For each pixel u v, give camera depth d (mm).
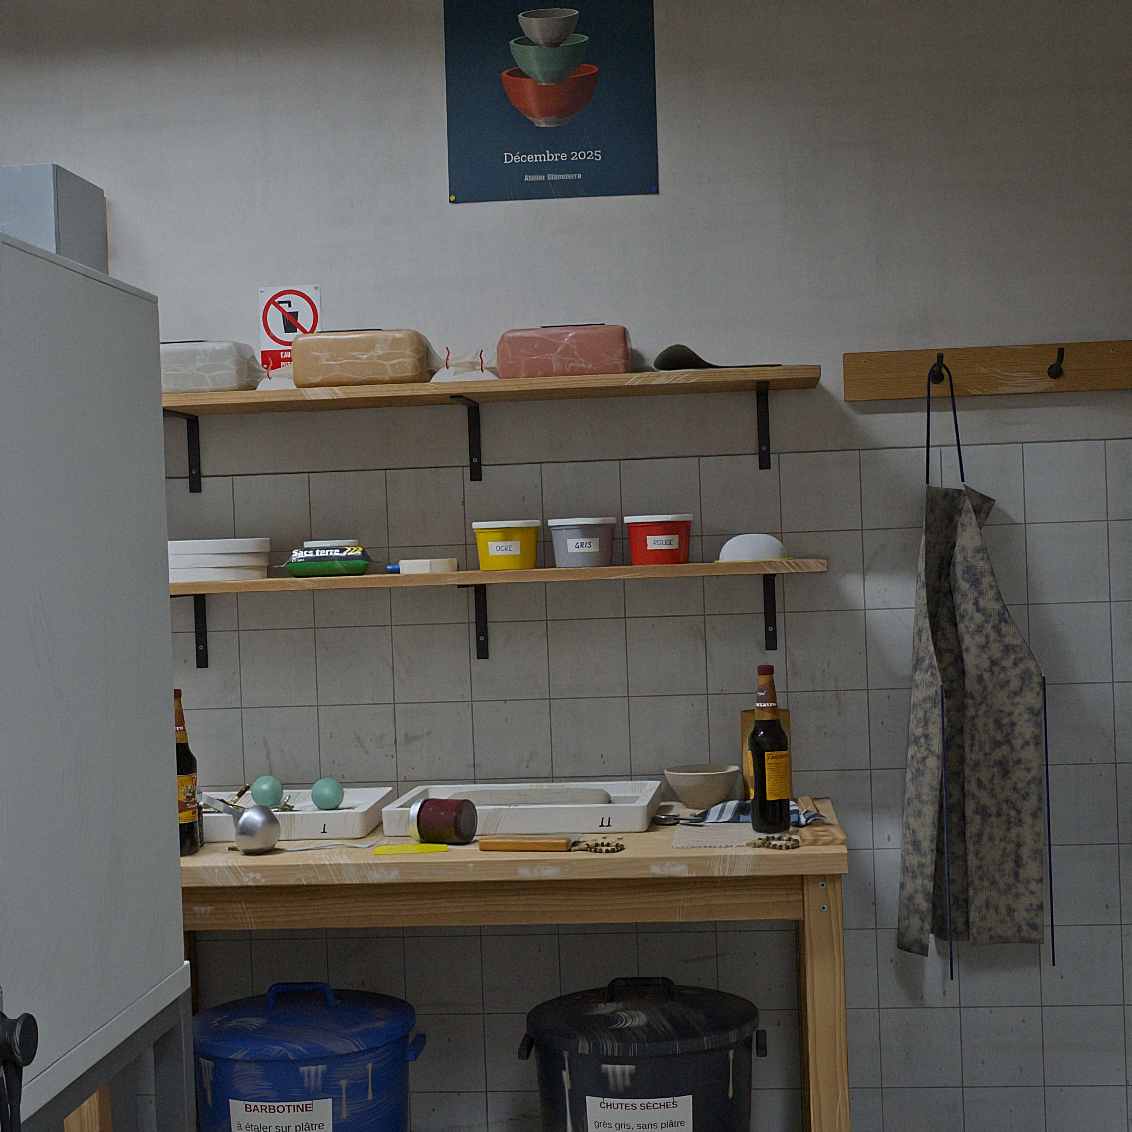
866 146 3537
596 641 3596
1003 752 3434
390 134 3622
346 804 3525
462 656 3620
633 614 3588
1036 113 3507
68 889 1726
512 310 3605
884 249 3537
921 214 3530
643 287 3581
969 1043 3541
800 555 3557
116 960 1848
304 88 3636
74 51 3678
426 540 3623
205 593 3411
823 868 2945
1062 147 3504
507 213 3603
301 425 3647
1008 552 3520
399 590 3630
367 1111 3193
